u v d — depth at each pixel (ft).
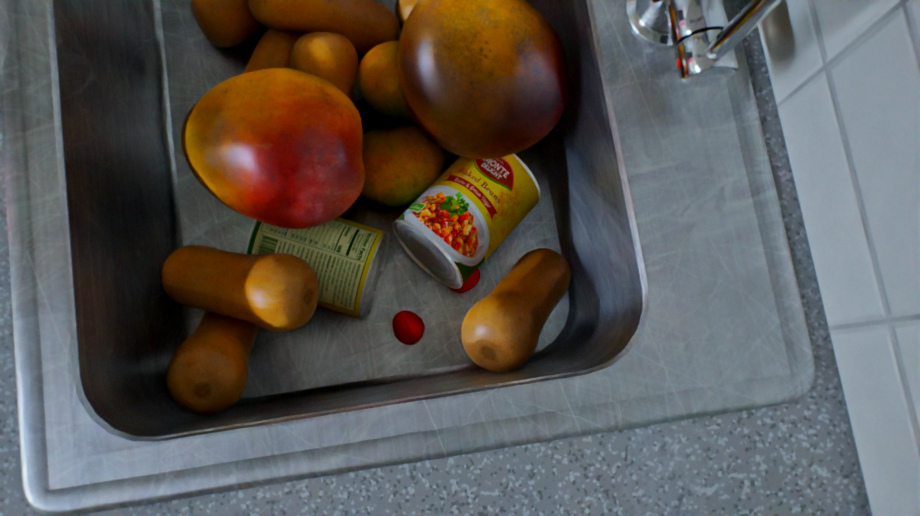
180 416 1.810
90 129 1.771
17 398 1.549
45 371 1.549
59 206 1.605
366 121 2.216
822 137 1.463
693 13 1.429
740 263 1.565
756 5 1.196
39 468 1.514
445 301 2.129
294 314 1.760
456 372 2.081
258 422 1.534
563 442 1.520
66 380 1.545
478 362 1.826
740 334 1.542
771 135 1.617
